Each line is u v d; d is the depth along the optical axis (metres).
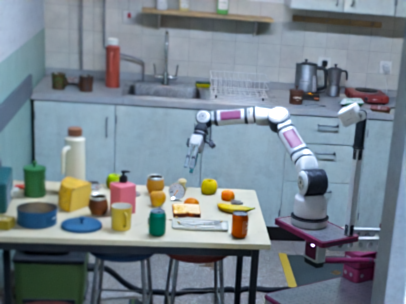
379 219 5.502
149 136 5.079
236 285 4.100
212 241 3.304
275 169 5.274
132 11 5.397
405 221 1.728
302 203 3.689
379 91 5.652
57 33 5.379
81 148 3.615
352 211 3.639
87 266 4.292
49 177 5.067
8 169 3.501
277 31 5.593
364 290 4.252
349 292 4.211
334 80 5.618
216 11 5.487
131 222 3.425
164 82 5.466
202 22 5.497
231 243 3.308
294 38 5.626
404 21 5.704
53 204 3.355
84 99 4.934
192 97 5.492
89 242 3.215
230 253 3.359
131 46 5.478
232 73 5.640
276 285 4.822
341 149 5.298
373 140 5.311
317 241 3.592
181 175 5.192
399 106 1.719
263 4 5.519
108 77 5.208
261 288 4.699
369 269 4.350
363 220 5.486
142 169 5.141
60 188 3.495
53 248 3.237
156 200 3.613
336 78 5.614
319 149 5.275
